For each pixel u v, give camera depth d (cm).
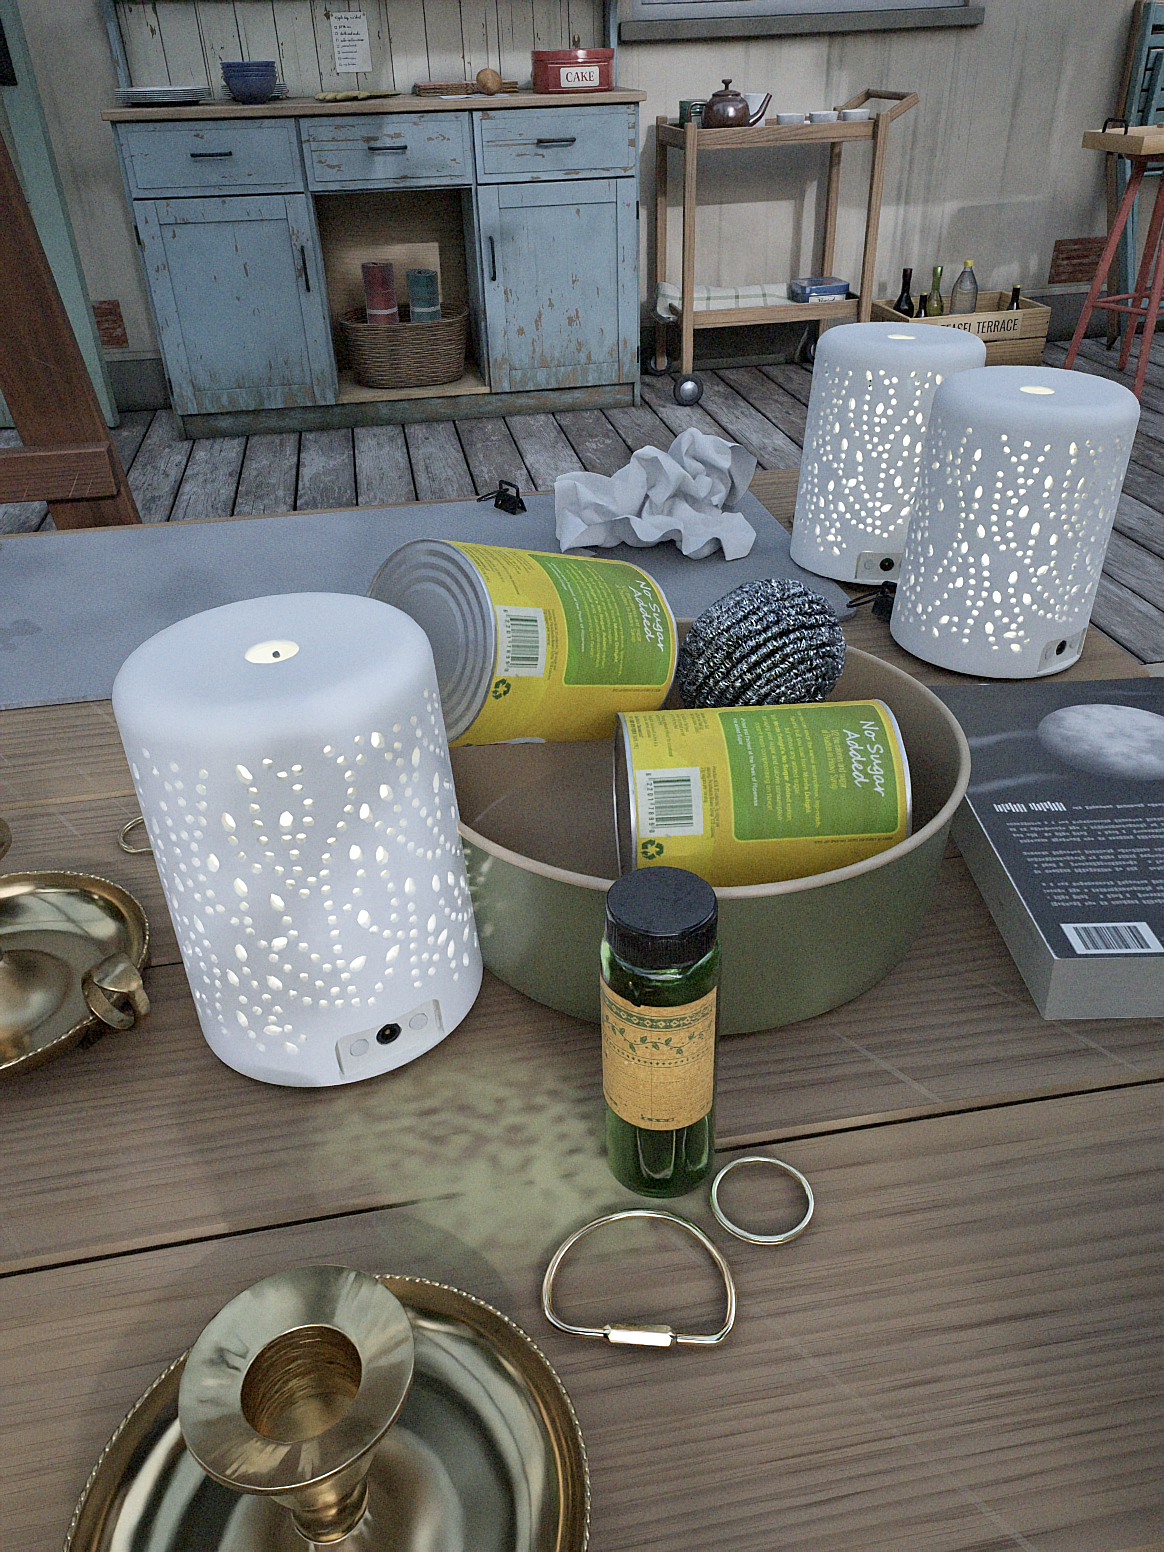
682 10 377.7
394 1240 34.7
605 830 51.7
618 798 48.0
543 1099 39.1
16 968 43.4
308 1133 38.2
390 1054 40.1
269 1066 39.2
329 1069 39.0
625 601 46.1
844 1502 28.3
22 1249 34.9
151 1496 28.5
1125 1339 31.6
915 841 38.9
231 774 33.4
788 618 46.8
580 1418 30.1
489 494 86.5
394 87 370.8
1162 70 393.0
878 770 43.0
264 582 76.5
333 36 359.8
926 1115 38.3
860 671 51.2
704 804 42.5
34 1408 30.9
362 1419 23.5
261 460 352.6
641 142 390.6
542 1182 36.1
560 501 80.3
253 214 341.9
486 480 331.5
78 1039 40.4
